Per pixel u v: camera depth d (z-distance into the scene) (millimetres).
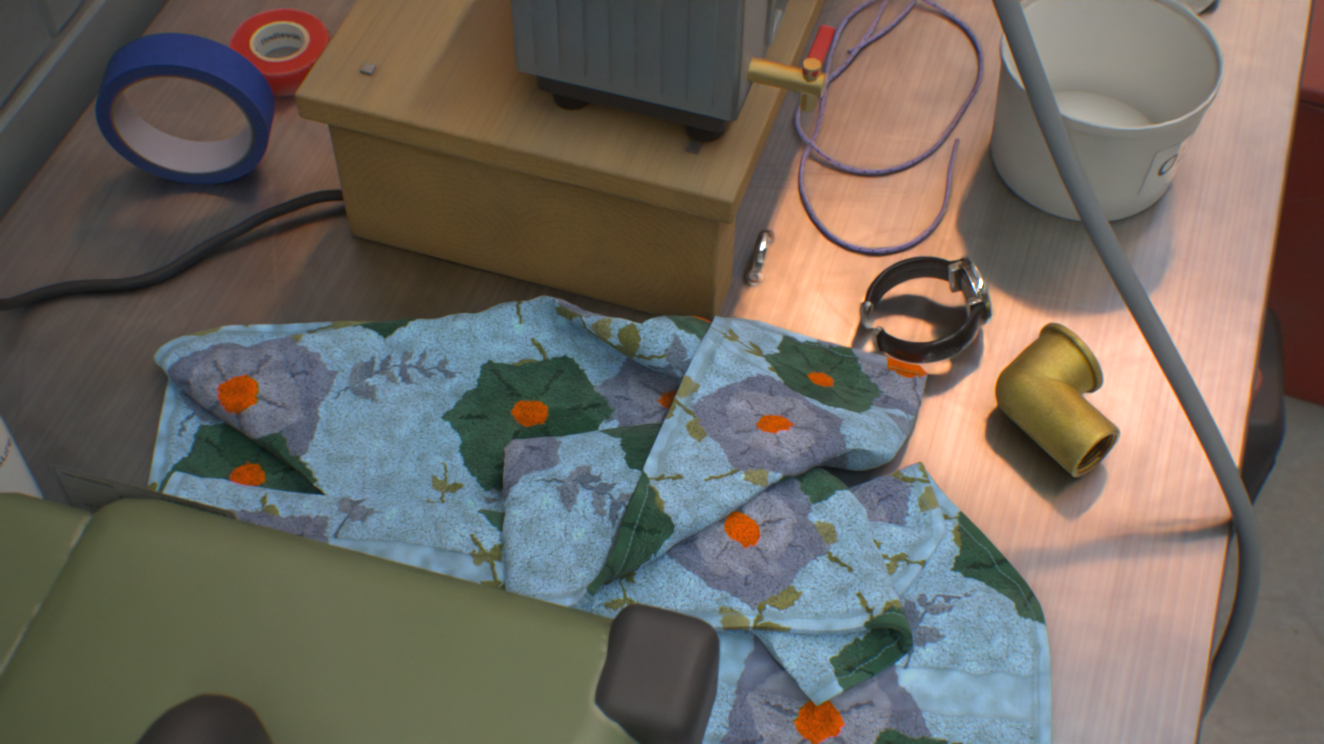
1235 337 946
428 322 920
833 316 955
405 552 826
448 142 880
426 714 516
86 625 534
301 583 544
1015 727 800
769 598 804
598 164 860
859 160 1027
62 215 1000
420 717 516
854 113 1051
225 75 948
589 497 819
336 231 992
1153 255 982
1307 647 1788
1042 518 875
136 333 947
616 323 885
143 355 938
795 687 806
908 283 969
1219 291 966
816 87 821
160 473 886
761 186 1014
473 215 937
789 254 982
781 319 953
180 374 905
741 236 990
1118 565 858
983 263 978
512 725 514
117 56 959
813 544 824
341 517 851
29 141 1025
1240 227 995
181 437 900
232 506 863
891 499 864
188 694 520
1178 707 811
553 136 872
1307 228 1759
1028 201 1003
